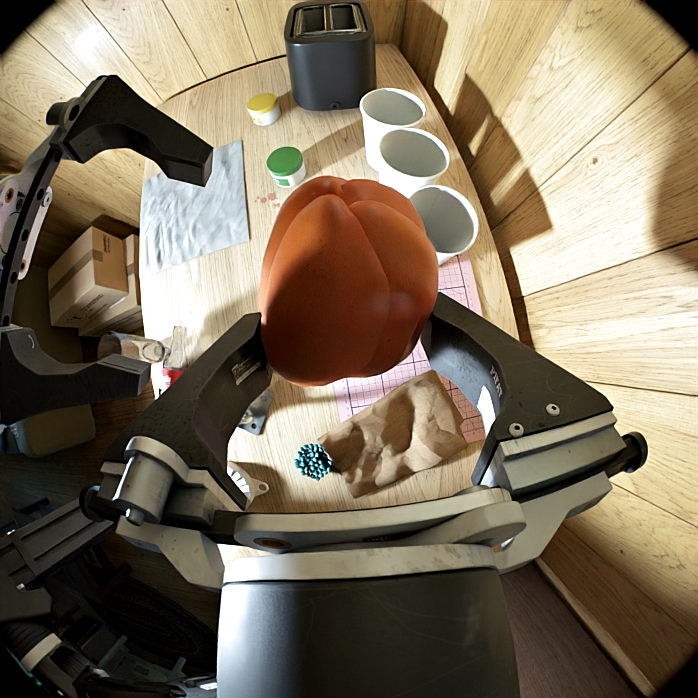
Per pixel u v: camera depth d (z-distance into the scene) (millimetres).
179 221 436
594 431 58
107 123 64
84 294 725
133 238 921
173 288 437
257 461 436
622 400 237
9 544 94
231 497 72
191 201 435
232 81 434
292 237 88
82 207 679
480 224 426
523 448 58
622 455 55
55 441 758
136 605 1212
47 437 715
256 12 278
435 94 448
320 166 431
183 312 437
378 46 426
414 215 101
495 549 428
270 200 433
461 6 189
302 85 344
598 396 64
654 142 94
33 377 68
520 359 82
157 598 1203
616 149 146
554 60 141
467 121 394
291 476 435
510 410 67
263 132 433
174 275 437
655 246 149
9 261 58
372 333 100
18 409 63
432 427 410
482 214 426
